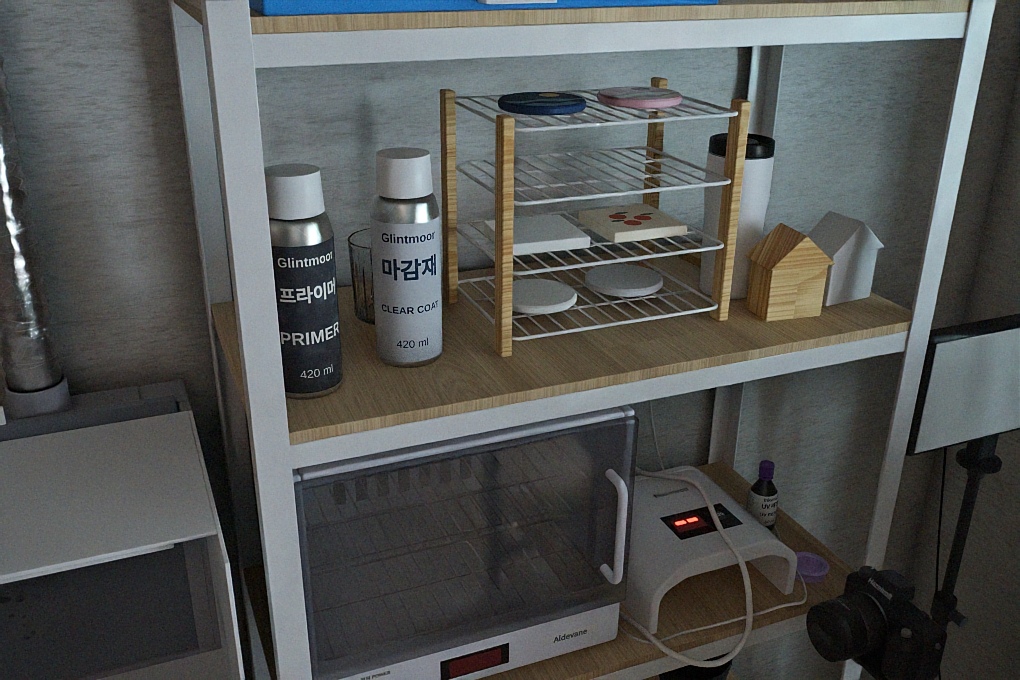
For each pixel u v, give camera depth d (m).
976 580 1.689
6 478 0.899
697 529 1.169
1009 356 1.269
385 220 0.884
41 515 0.844
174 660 1.136
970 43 0.944
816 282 1.058
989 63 1.438
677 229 1.044
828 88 1.341
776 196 1.377
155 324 1.101
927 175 1.474
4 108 0.899
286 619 0.888
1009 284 1.535
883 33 0.904
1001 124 1.494
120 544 0.806
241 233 0.737
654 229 1.033
